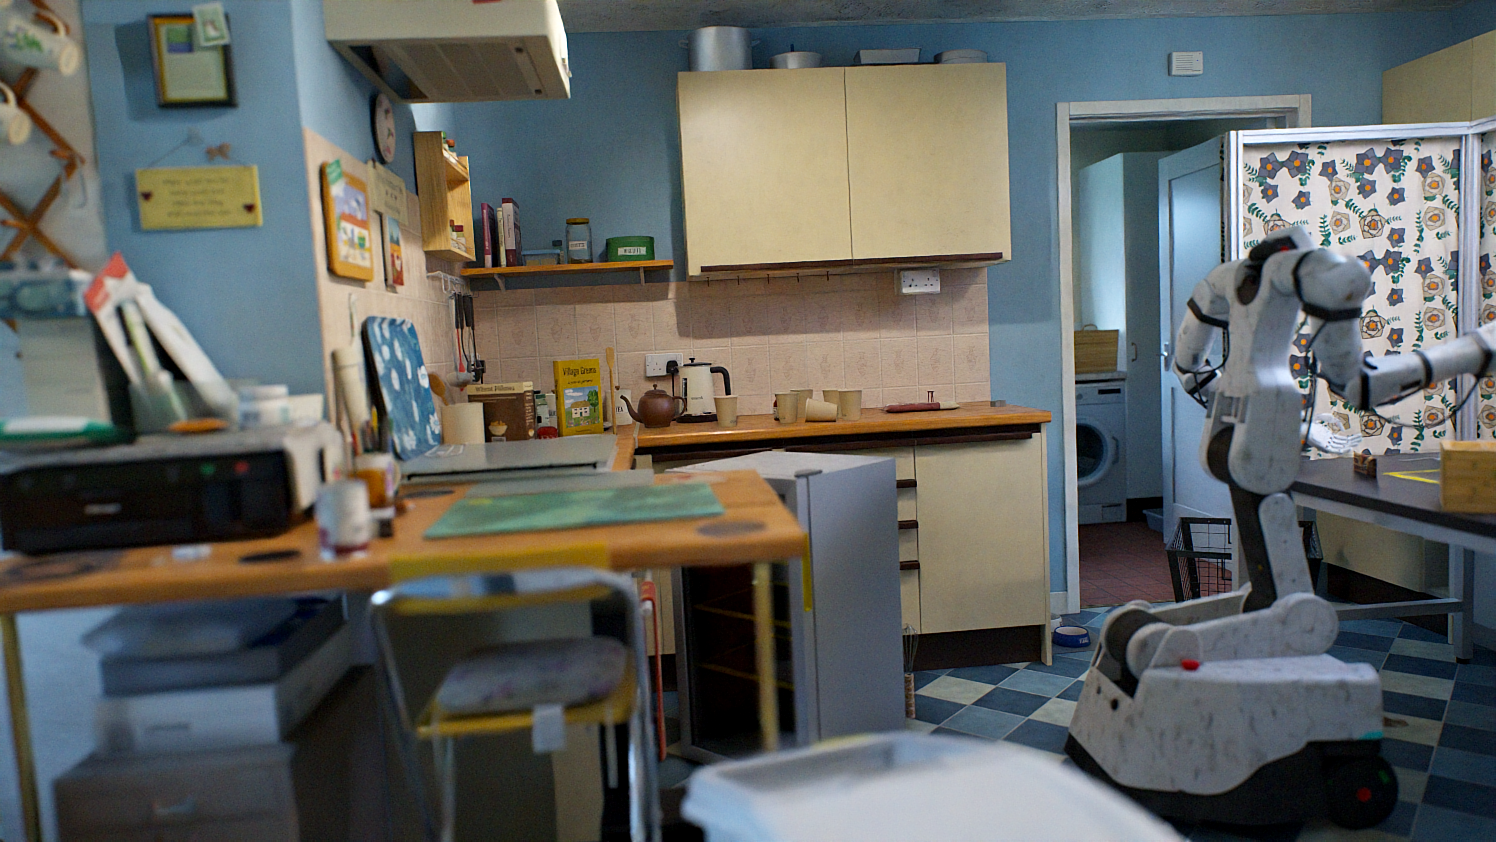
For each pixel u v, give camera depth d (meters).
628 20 3.606
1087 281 6.142
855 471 2.622
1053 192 3.921
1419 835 2.229
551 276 3.774
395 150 2.780
